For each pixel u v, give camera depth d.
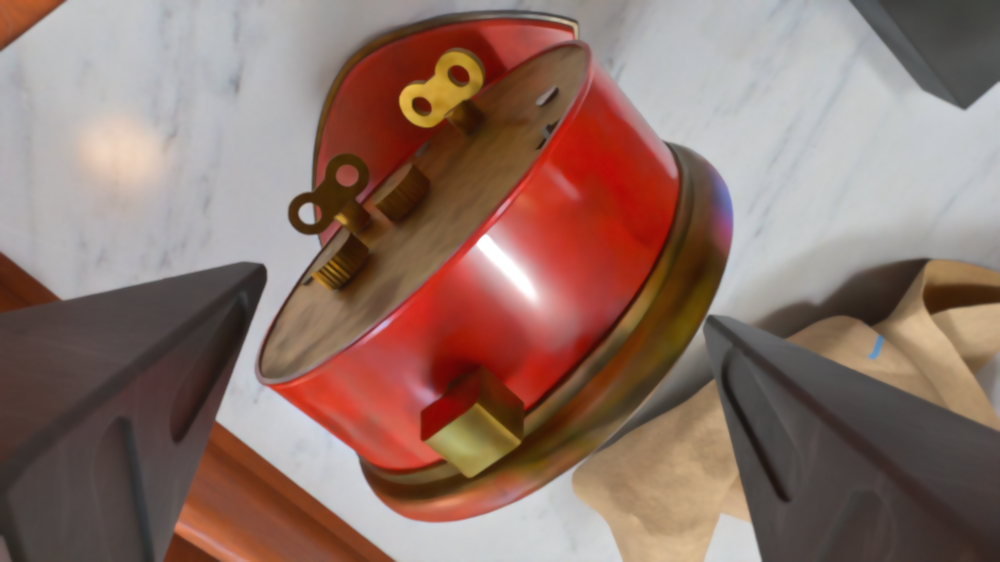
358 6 0.137
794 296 0.195
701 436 0.188
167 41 0.137
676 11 0.144
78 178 0.151
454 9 0.139
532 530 0.247
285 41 0.139
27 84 0.139
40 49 0.135
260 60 0.141
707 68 0.153
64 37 0.134
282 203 0.160
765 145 0.166
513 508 0.238
